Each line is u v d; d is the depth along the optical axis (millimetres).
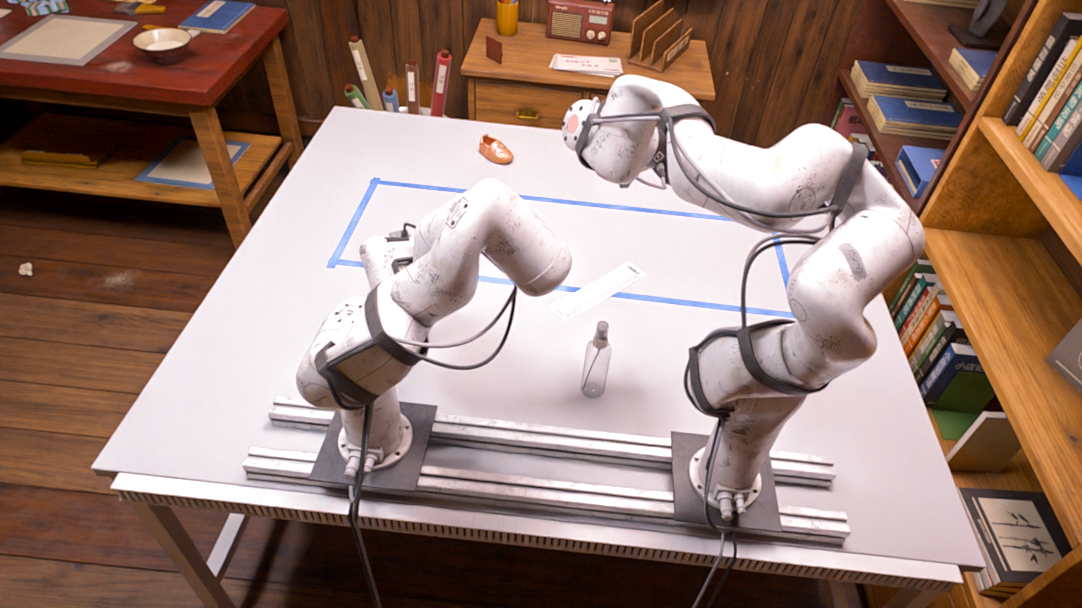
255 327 1410
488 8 2518
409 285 867
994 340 1436
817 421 1342
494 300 1521
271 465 1137
